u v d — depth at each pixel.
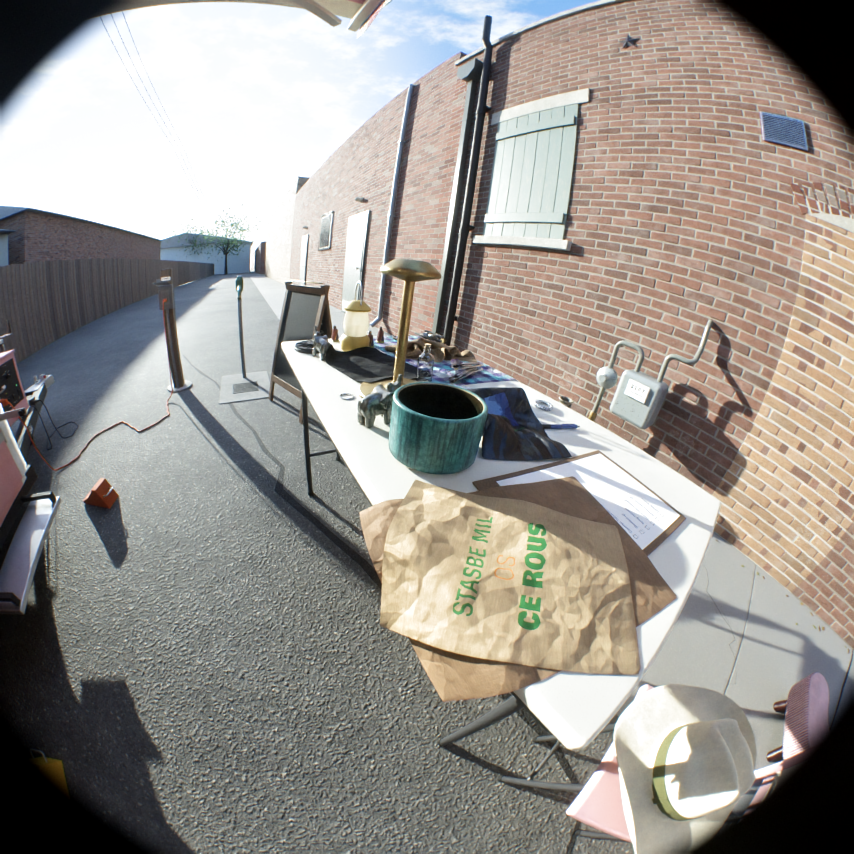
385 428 0.537
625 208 1.425
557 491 0.415
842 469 0.510
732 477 1.163
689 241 1.146
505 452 0.504
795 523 0.759
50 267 2.653
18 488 0.503
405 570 0.298
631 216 1.412
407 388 0.478
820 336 0.591
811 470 0.698
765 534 0.933
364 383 0.680
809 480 0.706
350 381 0.716
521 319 2.464
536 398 0.773
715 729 0.126
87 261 4.104
